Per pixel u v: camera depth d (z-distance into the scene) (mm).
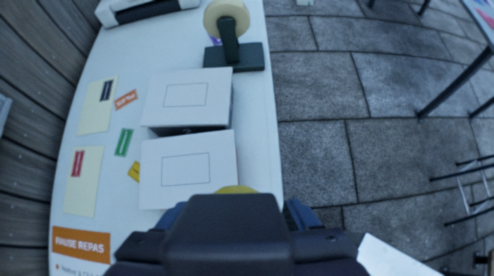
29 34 365
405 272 397
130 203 429
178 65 537
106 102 522
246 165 435
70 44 536
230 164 362
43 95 450
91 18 617
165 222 110
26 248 351
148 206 350
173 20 605
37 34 394
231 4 356
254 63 490
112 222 418
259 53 499
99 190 444
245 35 552
